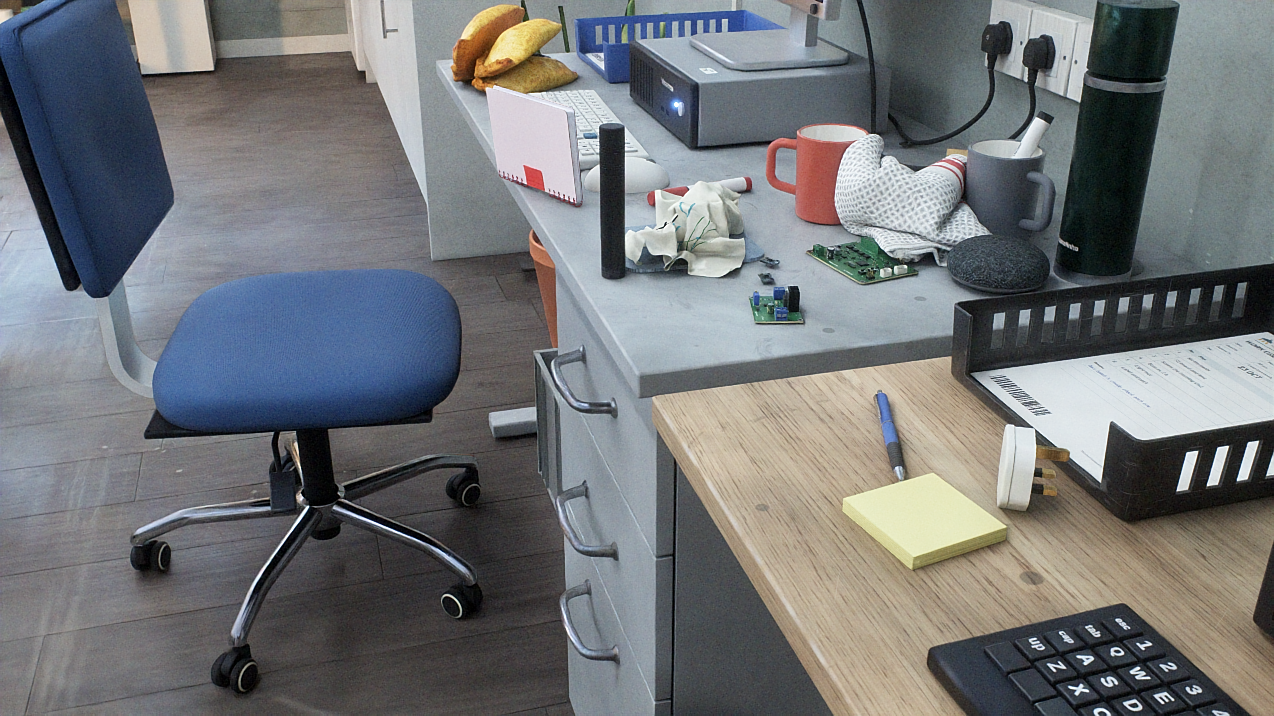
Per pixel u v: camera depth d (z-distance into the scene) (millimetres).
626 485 1181
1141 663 652
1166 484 794
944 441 902
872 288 1173
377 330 1806
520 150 1437
